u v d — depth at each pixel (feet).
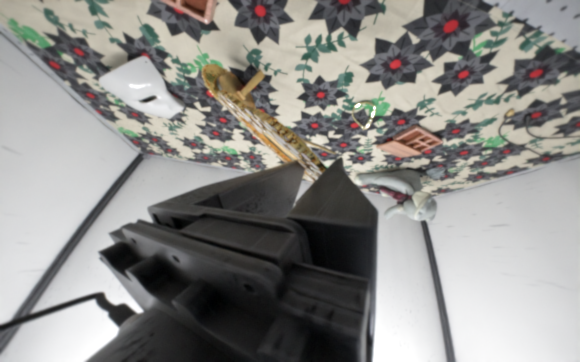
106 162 1.808
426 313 1.982
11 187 1.085
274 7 0.690
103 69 1.046
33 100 1.078
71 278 1.475
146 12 0.733
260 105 1.241
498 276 1.648
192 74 1.044
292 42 0.821
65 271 1.493
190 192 0.228
